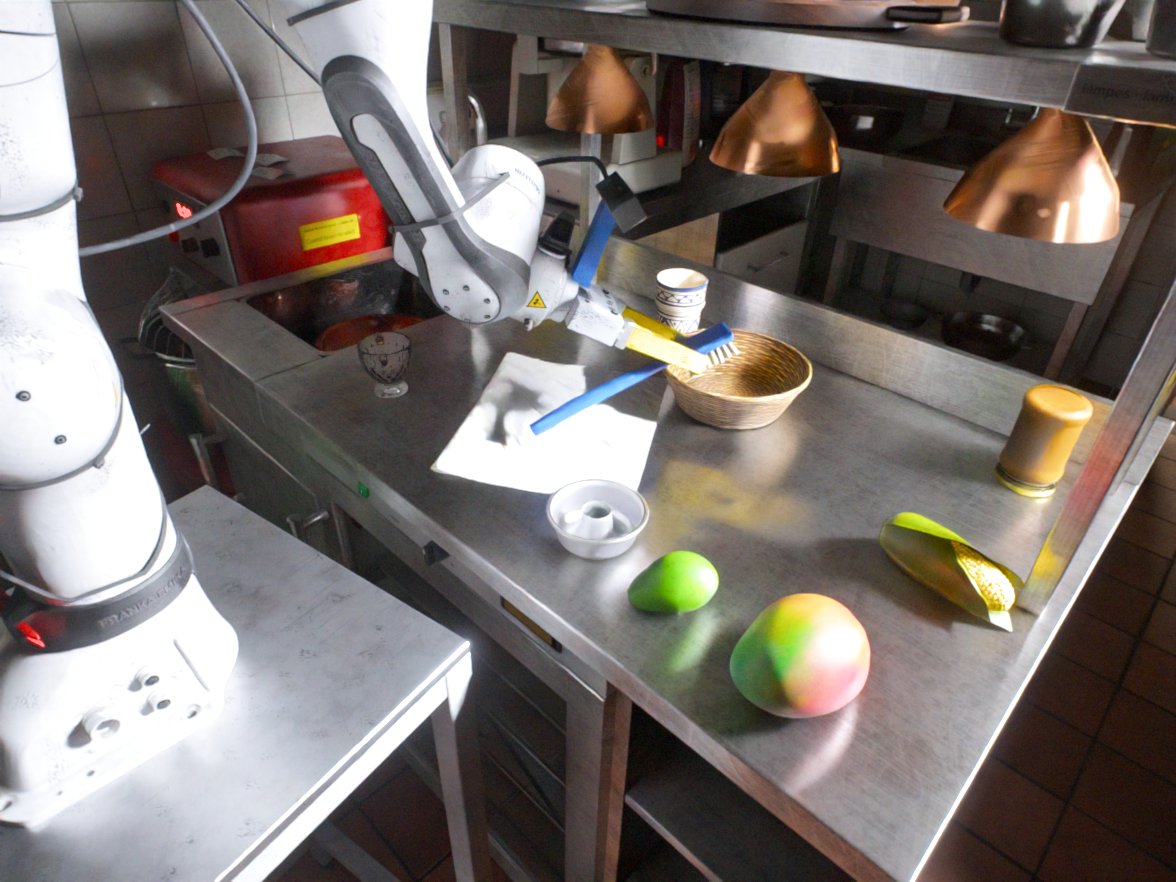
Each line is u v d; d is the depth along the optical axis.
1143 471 0.903
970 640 0.699
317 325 1.440
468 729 0.777
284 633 0.719
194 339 1.191
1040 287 2.250
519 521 0.824
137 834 0.555
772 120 0.815
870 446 0.972
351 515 1.088
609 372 1.115
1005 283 2.927
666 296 1.129
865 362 1.107
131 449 0.531
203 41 1.622
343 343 1.444
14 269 0.473
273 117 1.792
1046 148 0.658
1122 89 0.499
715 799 0.874
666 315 1.149
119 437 0.503
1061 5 0.569
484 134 1.352
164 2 1.543
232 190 0.568
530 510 0.841
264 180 1.437
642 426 0.994
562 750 1.154
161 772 0.596
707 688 0.645
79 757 0.585
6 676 0.565
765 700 0.586
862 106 2.608
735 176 2.122
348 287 1.455
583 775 0.879
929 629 0.709
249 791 0.585
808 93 0.823
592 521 0.772
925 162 2.338
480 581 0.867
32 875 0.528
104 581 0.556
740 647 0.613
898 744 0.605
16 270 0.472
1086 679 1.781
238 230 1.398
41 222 0.481
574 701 0.819
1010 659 0.682
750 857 0.819
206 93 1.667
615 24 0.777
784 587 0.751
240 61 1.691
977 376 0.999
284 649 0.702
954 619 0.721
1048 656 1.836
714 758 0.615
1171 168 2.369
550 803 1.217
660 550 0.791
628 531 0.811
